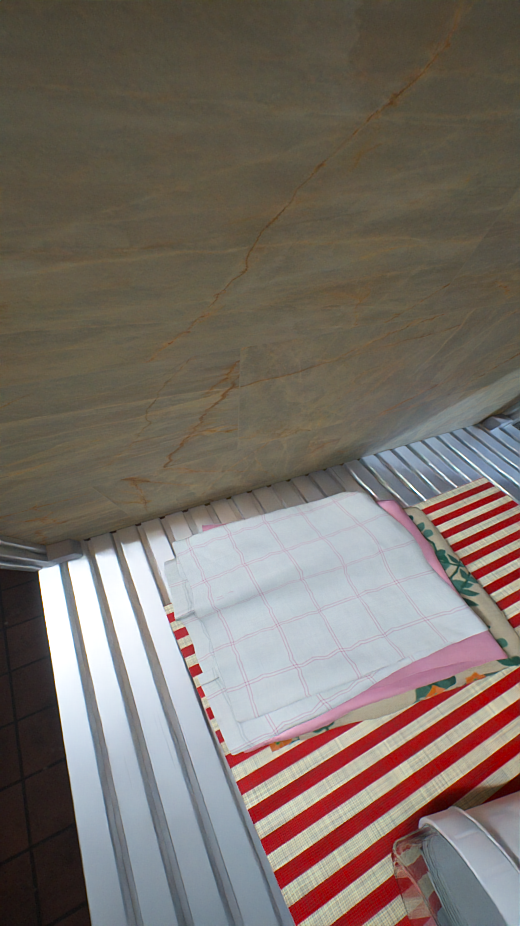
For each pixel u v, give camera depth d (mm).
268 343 181
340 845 249
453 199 138
